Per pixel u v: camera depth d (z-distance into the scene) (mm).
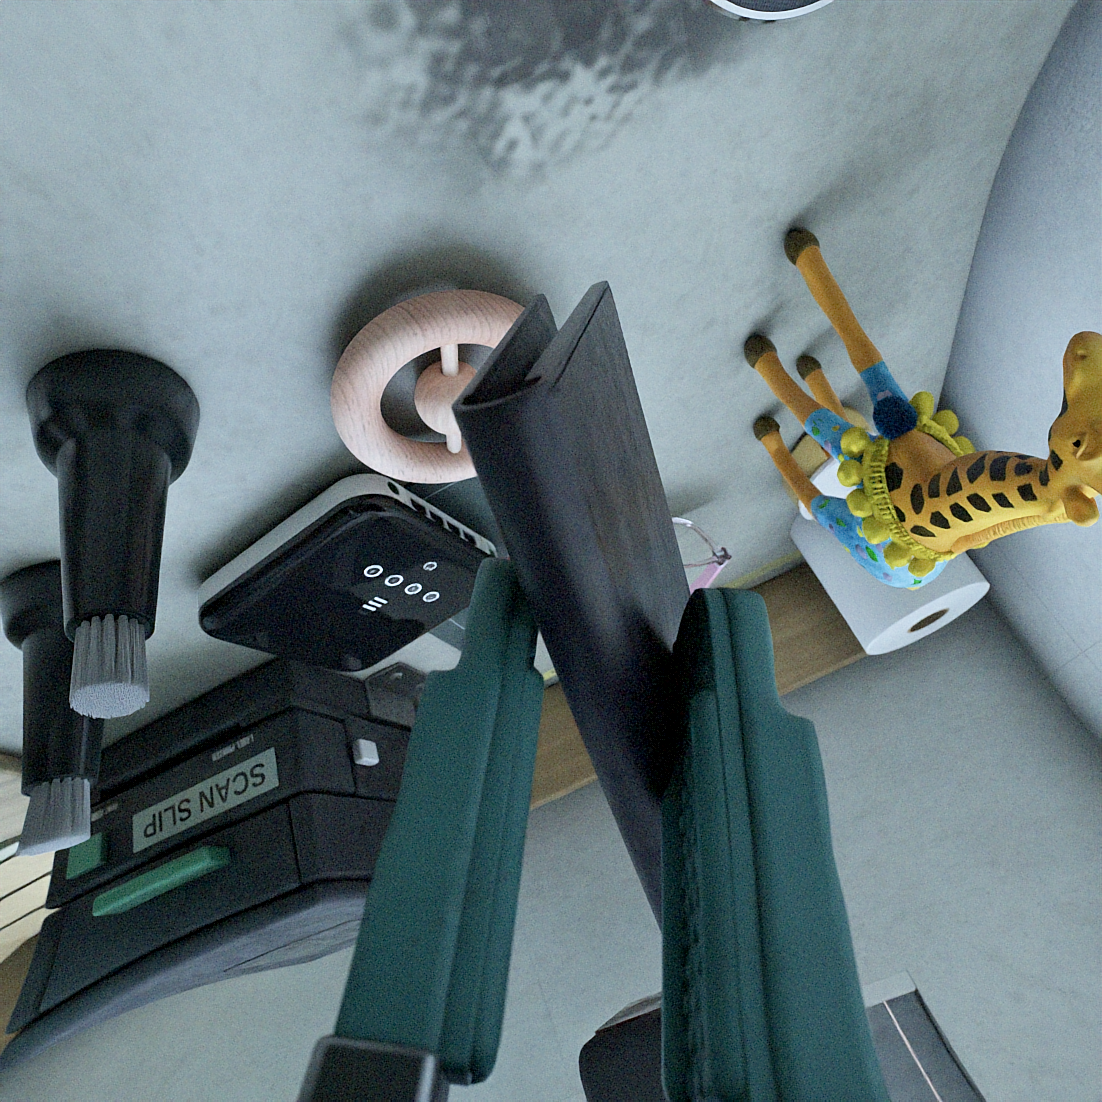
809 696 539
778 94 208
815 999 67
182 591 311
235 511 280
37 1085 639
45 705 242
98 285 185
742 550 494
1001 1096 410
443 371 238
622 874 533
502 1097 492
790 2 164
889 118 230
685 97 200
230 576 292
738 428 359
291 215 189
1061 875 434
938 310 333
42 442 194
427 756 83
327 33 156
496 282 233
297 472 274
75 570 171
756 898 75
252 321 213
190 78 155
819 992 67
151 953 340
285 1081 554
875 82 216
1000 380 364
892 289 308
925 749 493
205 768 368
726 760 87
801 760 87
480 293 219
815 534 463
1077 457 143
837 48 203
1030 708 478
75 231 172
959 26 213
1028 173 277
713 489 404
